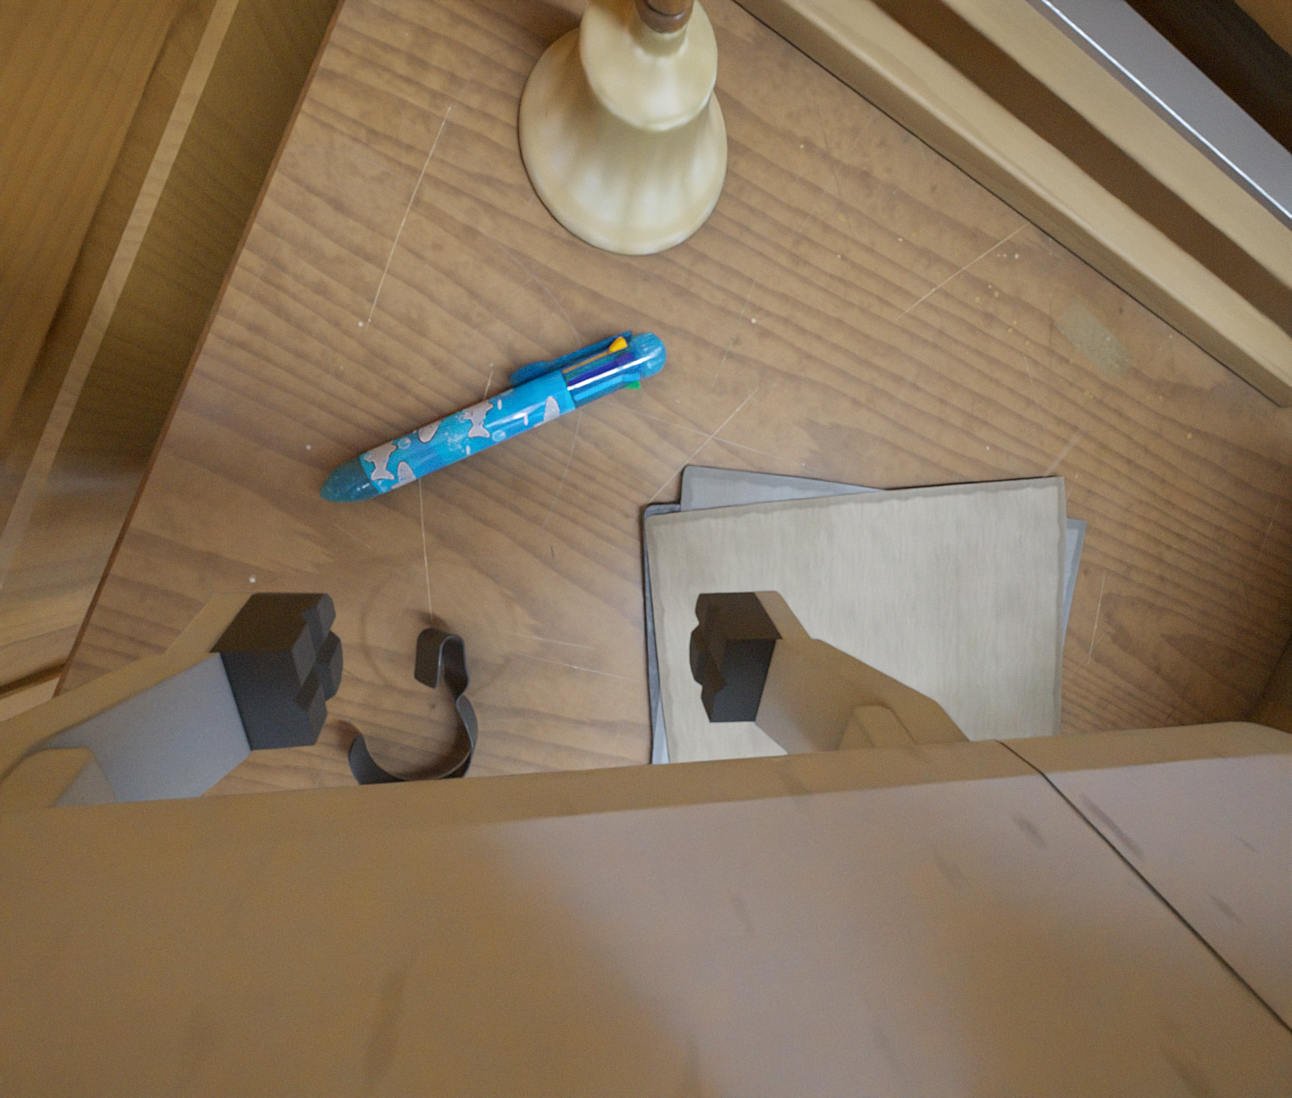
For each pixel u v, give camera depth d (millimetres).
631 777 55
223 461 220
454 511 239
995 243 271
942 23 236
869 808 54
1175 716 335
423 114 217
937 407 277
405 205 220
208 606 82
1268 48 268
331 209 215
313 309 219
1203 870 52
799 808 53
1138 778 61
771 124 243
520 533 246
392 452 216
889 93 241
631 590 259
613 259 238
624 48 174
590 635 258
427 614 242
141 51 256
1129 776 61
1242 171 216
